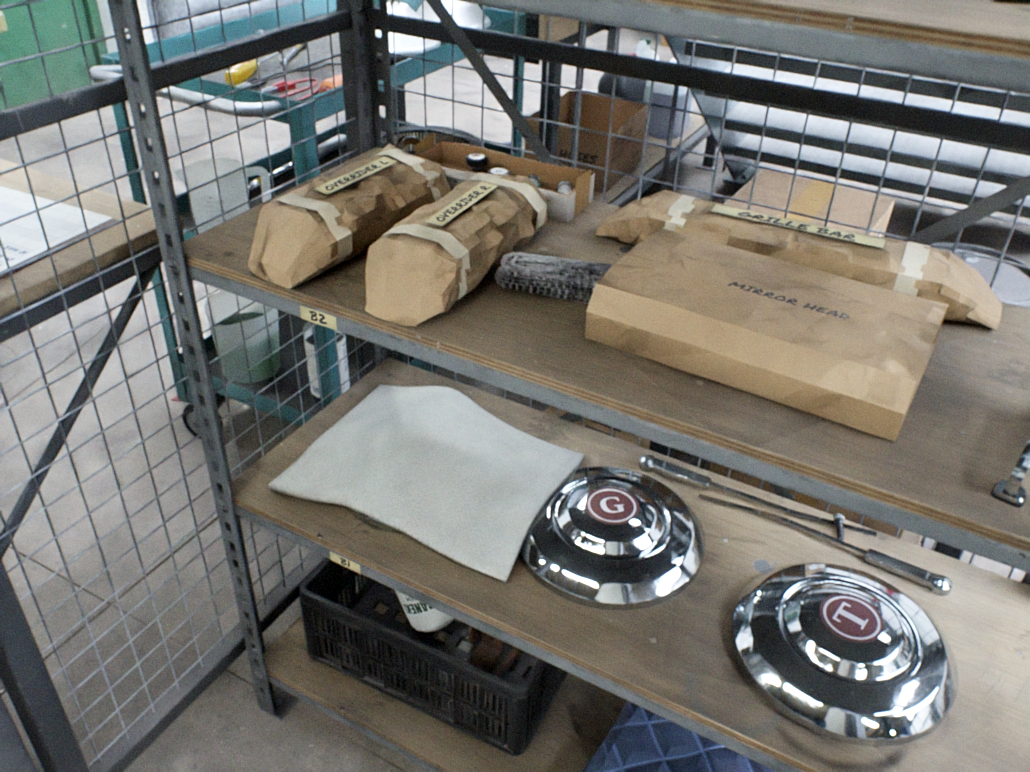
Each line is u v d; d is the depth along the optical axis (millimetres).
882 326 840
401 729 1397
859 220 1503
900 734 970
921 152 2906
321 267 989
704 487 1305
